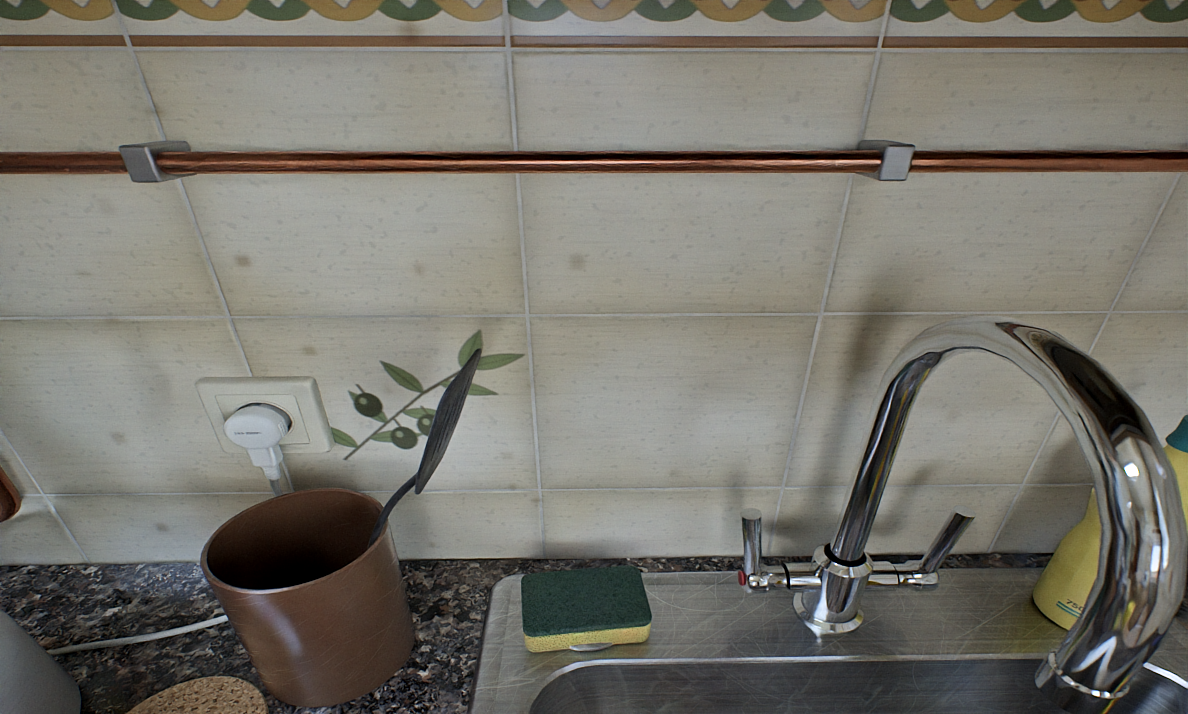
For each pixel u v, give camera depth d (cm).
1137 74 36.1
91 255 41.0
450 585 54.4
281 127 36.9
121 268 41.5
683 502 54.2
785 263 42.1
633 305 43.7
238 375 46.3
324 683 42.1
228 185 38.7
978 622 50.3
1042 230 41.2
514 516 54.8
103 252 40.9
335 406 48.0
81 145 37.2
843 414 49.3
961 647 48.0
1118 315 44.8
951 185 39.4
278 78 35.4
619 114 36.8
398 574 44.7
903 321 44.7
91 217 39.6
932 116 37.2
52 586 54.3
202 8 33.5
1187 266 42.8
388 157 34.4
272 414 45.7
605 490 53.4
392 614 43.9
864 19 34.3
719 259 41.9
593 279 42.5
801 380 47.4
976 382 47.8
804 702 49.5
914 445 51.1
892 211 40.3
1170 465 21.7
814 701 49.5
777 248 41.5
